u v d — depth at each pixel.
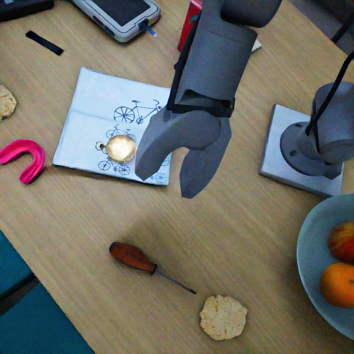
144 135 0.504
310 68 0.815
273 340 0.588
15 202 0.598
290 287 0.625
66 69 0.706
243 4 0.390
